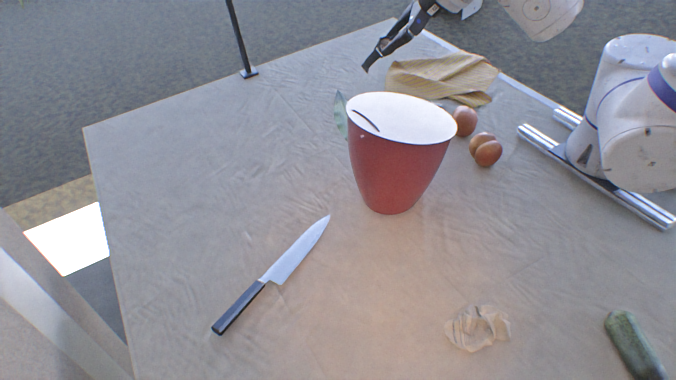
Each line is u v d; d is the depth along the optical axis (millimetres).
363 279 1016
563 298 928
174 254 1132
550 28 771
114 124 1598
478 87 1505
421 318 932
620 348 814
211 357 922
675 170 836
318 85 1632
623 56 955
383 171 1005
